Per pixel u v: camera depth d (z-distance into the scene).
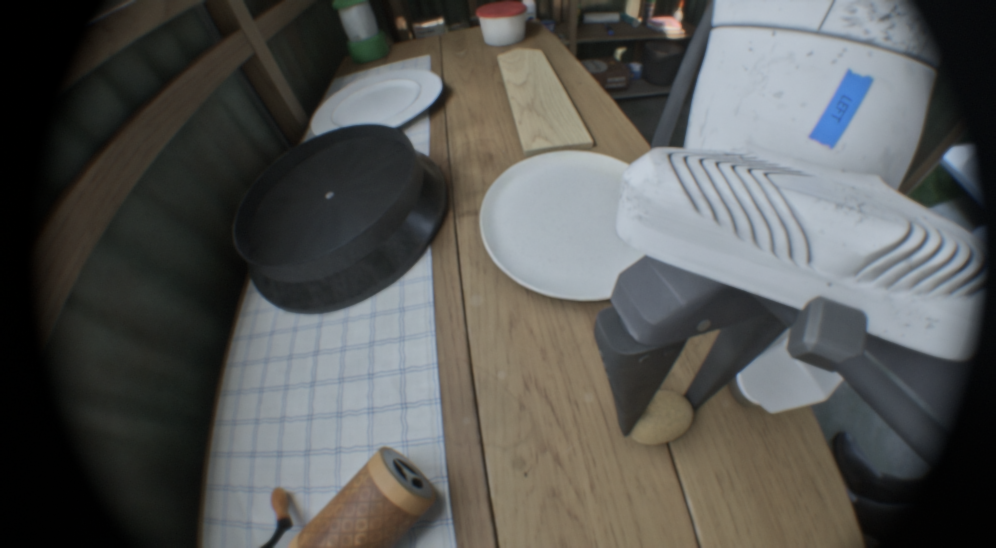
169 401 0.251
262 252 0.314
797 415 0.209
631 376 0.131
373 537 0.157
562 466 0.216
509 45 0.689
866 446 0.750
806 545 0.151
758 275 0.052
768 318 0.134
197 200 0.336
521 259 0.319
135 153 0.216
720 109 0.078
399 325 0.296
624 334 0.126
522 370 0.263
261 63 0.436
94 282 0.193
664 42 1.894
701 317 0.105
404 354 0.278
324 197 0.355
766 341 0.148
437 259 0.339
